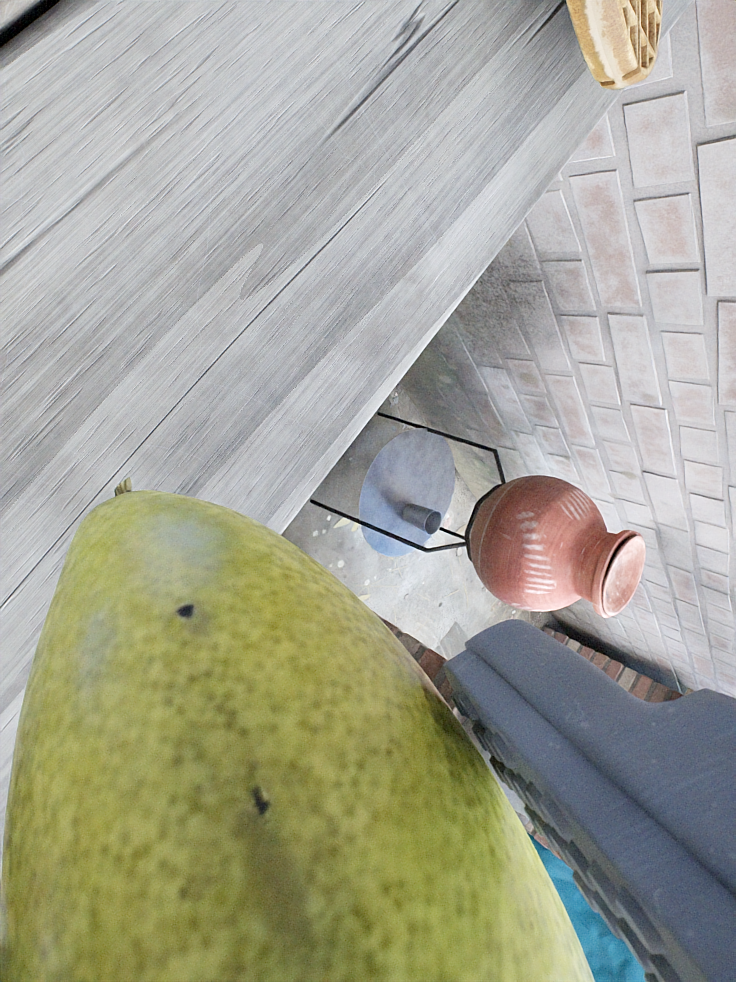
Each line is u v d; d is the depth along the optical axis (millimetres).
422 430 1456
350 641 52
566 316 996
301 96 192
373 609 1859
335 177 209
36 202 150
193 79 168
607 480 1392
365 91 208
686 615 1795
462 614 2250
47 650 53
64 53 146
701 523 1295
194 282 185
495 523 1122
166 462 195
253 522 65
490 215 272
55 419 168
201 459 204
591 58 215
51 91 146
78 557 59
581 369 1093
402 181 231
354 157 212
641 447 1188
